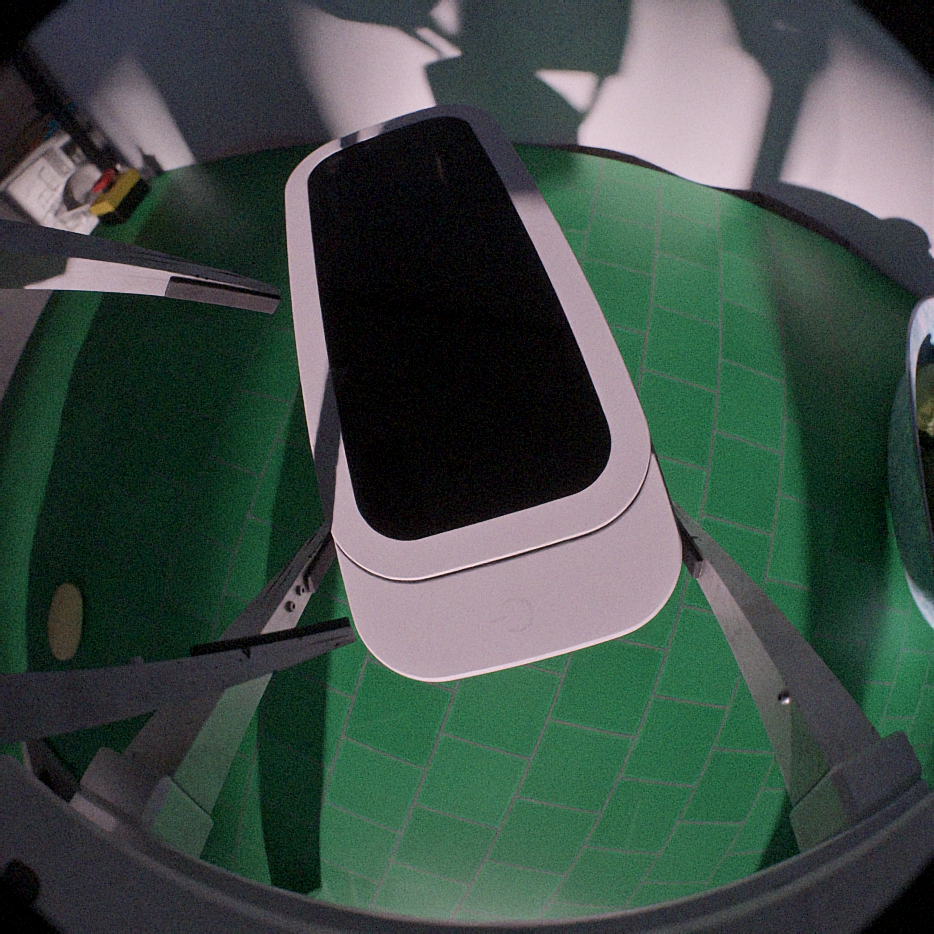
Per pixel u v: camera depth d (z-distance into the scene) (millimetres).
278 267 329
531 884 184
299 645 73
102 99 282
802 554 217
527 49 231
